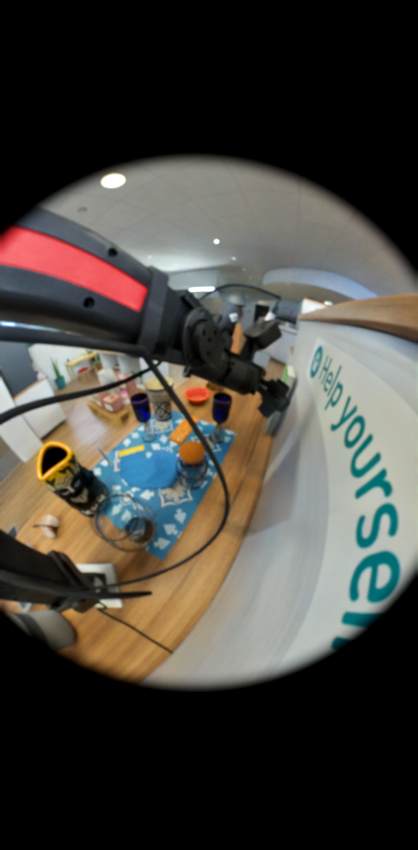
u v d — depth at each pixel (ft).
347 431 0.270
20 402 3.534
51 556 0.277
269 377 9.749
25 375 3.487
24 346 3.011
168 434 1.509
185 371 0.691
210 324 0.378
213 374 0.640
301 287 7.937
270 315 0.563
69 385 9.349
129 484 1.076
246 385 0.699
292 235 2.678
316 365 0.642
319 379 0.569
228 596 0.390
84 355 9.678
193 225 3.456
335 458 0.294
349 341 0.295
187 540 0.794
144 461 1.246
